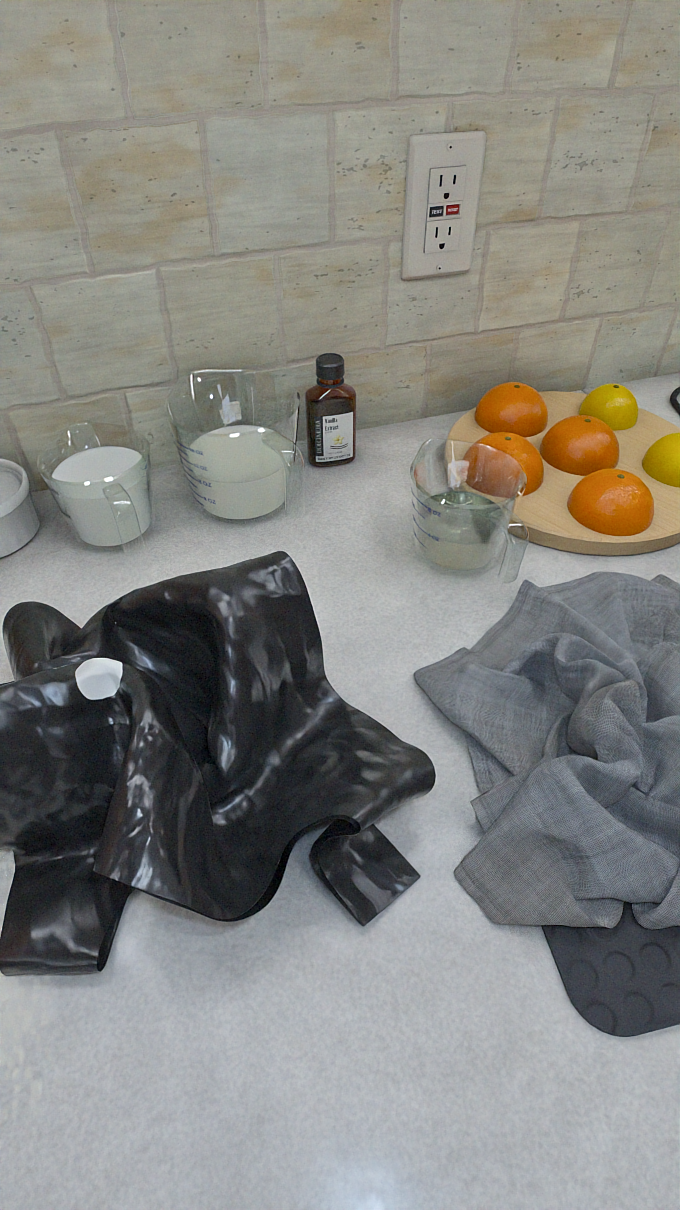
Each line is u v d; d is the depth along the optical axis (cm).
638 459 64.0
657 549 57.1
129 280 54.2
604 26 52.4
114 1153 29.1
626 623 49.5
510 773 42.0
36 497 63.3
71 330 55.3
